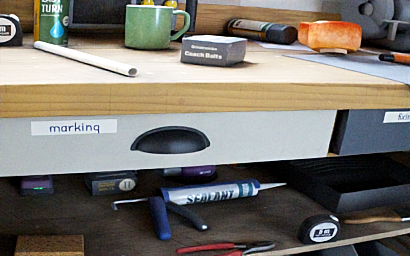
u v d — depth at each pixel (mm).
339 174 1205
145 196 1057
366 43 1383
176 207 961
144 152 628
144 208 998
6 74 549
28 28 1056
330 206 1034
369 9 1179
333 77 682
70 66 627
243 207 1035
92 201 1011
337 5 1327
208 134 649
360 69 787
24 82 509
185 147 615
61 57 705
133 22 830
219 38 743
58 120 571
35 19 802
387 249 1141
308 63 816
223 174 1220
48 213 938
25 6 1033
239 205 1043
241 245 852
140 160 631
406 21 1185
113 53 778
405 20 1182
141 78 571
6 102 503
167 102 567
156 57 759
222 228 933
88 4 914
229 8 1198
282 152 703
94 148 602
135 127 609
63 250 762
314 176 1179
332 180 1187
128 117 600
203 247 836
